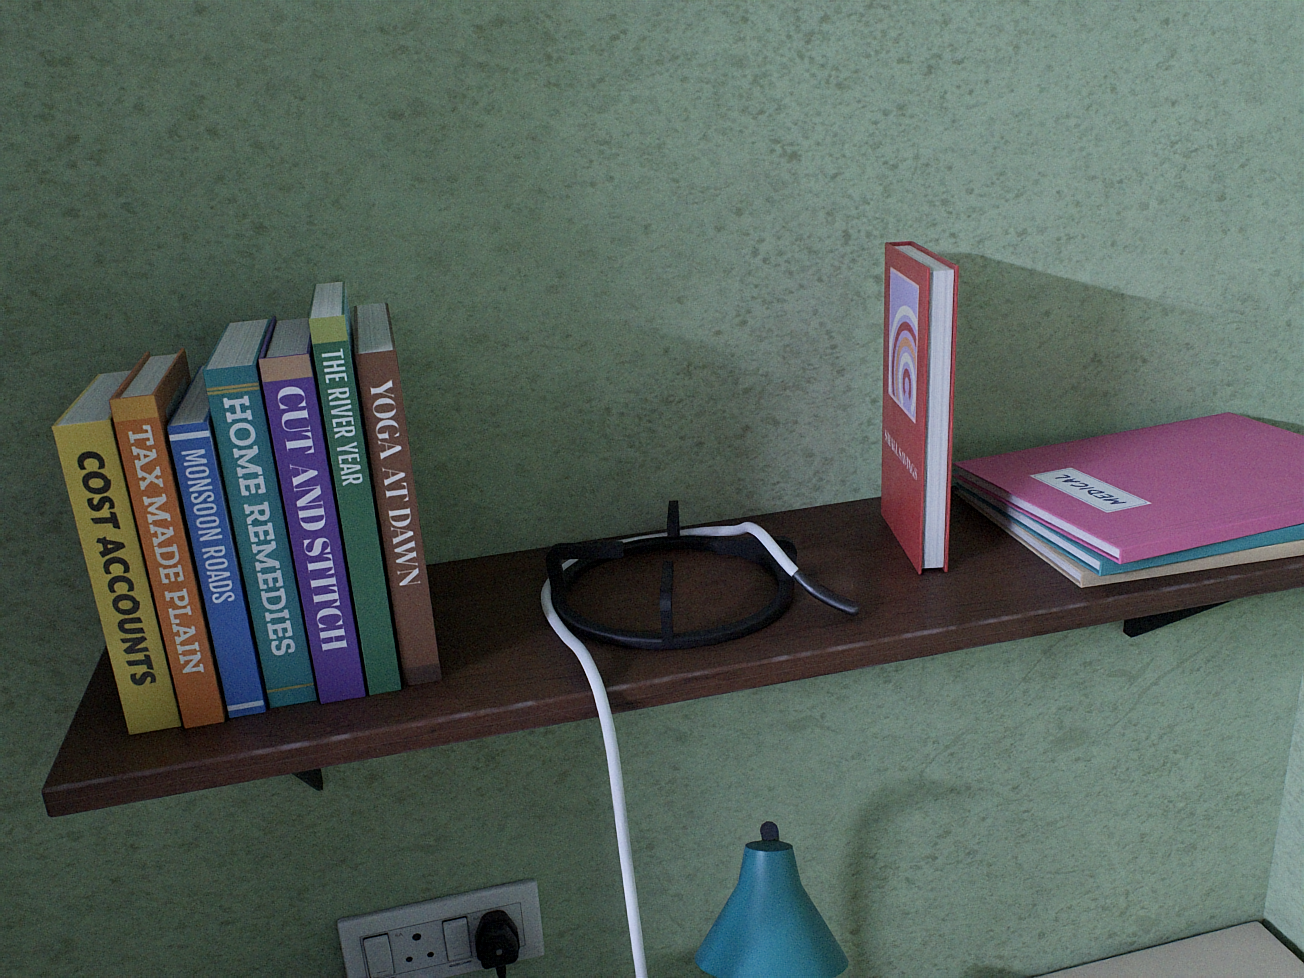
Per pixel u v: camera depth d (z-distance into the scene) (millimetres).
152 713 676
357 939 982
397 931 989
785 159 860
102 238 763
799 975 797
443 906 992
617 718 984
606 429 895
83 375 788
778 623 763
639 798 1017
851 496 969
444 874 993
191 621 659
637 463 911
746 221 868
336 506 673
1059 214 931
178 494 641
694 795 1031
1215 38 914
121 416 613
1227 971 1189
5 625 830
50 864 899
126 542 639
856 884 1113
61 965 930
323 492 655
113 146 747
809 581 765
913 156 884
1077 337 973
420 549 685
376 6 758
